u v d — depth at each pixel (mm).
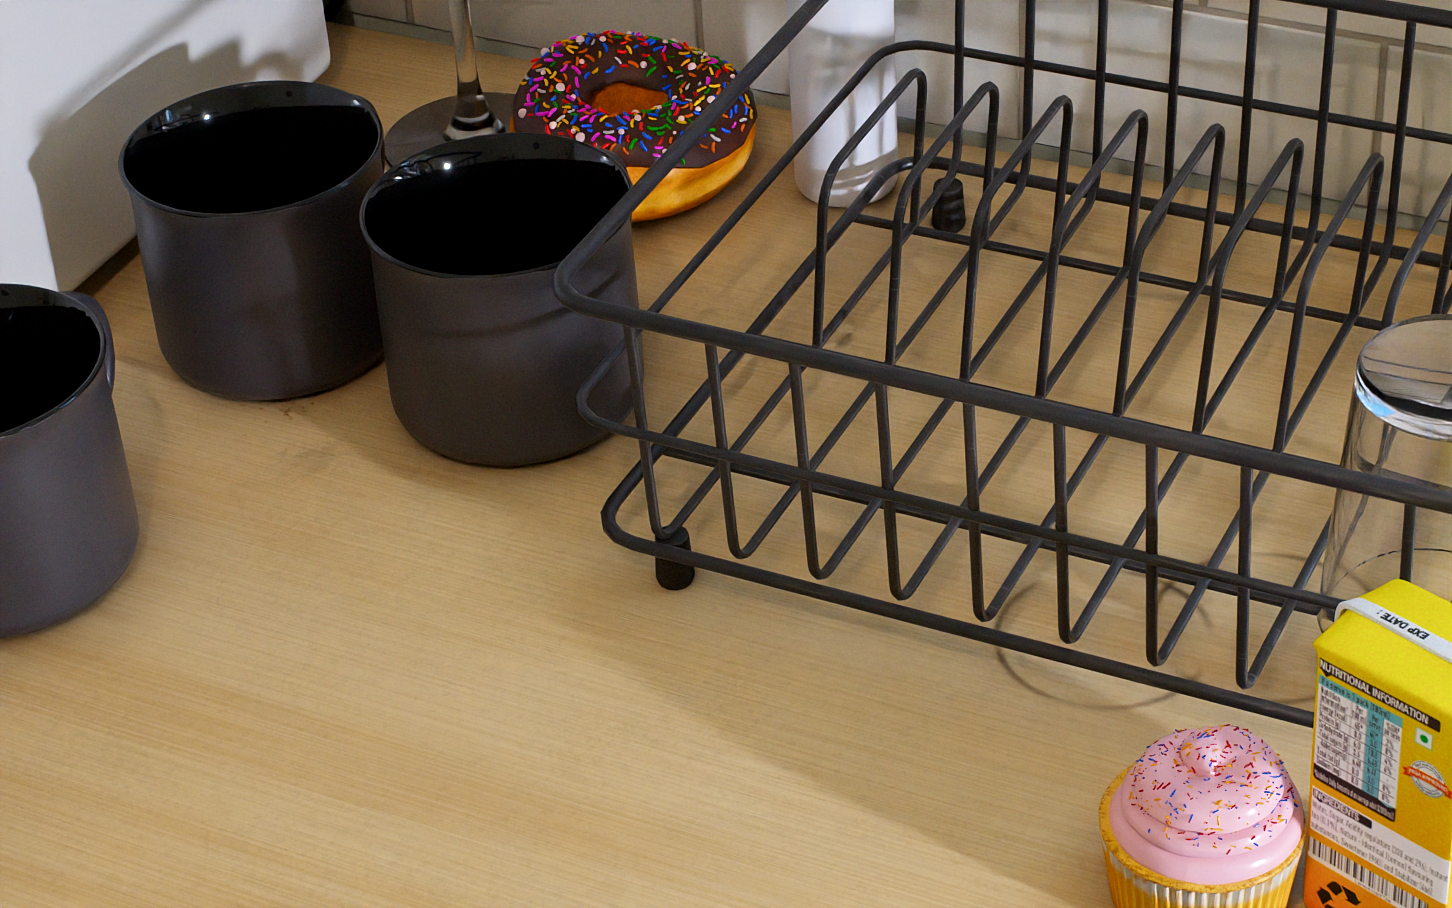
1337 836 899
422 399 1123
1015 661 1028
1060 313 1196
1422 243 1041
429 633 1060
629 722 1015
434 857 968
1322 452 1112
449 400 1115
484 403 1110
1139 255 1060
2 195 1169
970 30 1282
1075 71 1200
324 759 1010
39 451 1030
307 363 1165
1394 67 1202
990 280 1218
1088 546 957
